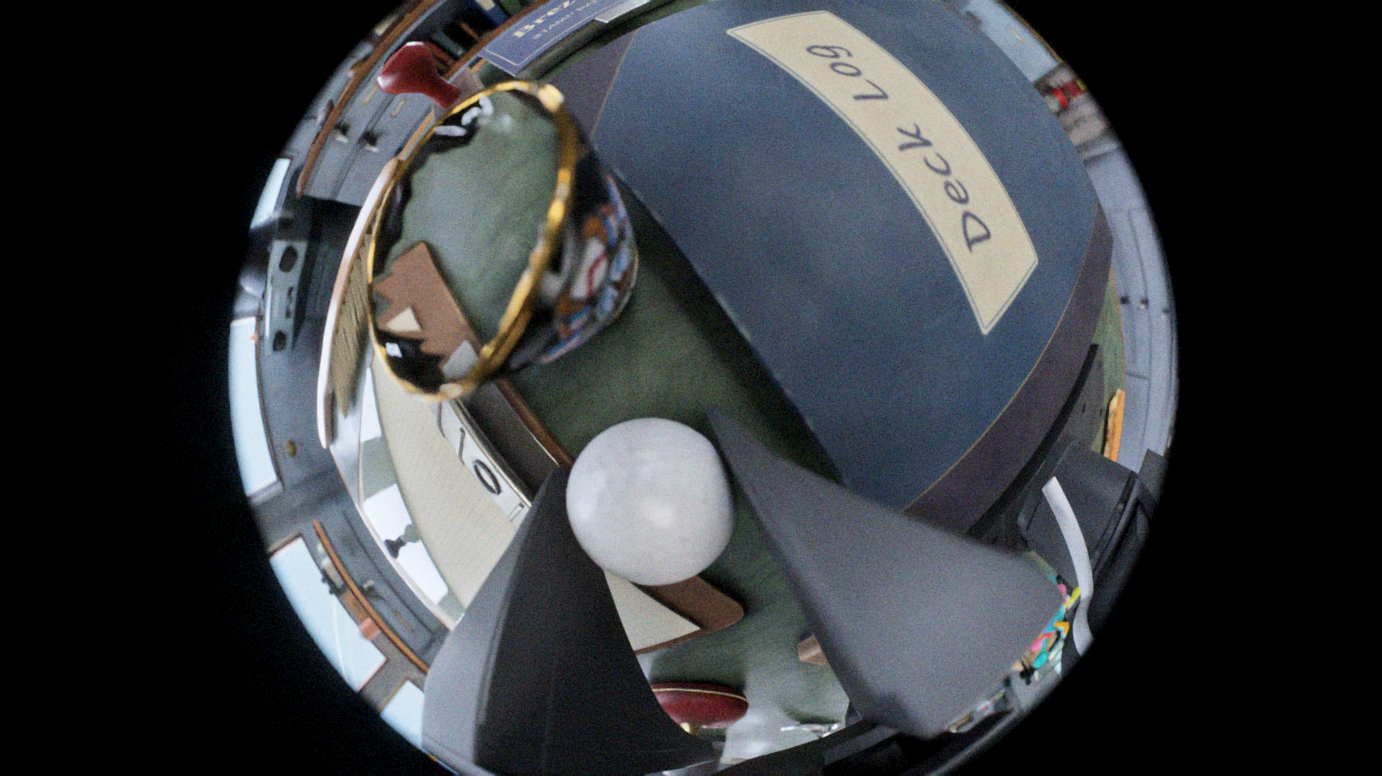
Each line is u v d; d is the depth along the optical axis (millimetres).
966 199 52
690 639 100
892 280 57
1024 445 59
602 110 56
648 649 104
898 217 55
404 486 103
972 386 59
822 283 59
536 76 71
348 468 123
